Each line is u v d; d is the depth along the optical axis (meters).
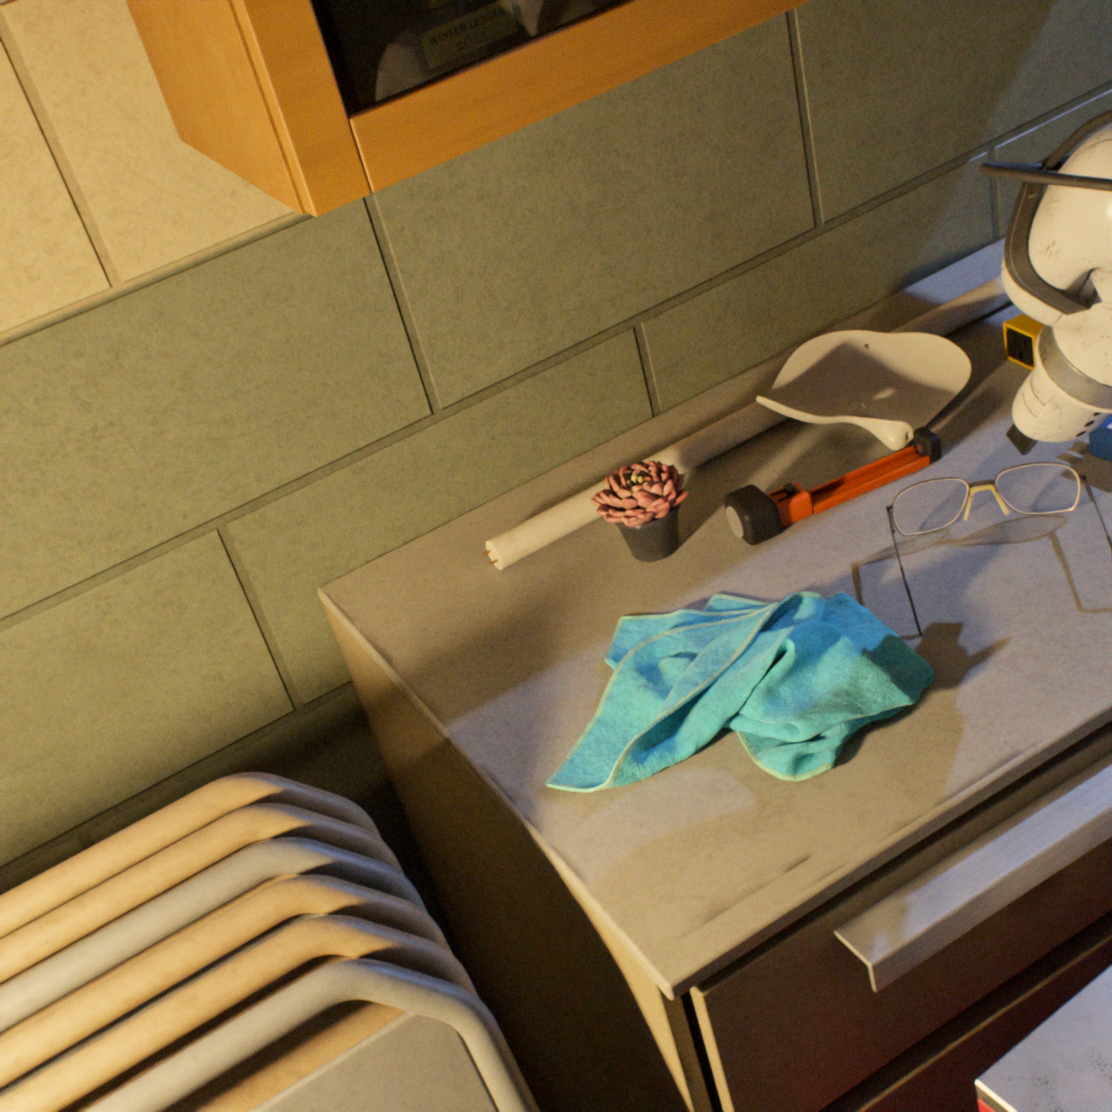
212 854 0.894
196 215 1.116
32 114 1.038
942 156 1.434
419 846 1.440
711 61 1.274
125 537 1.188
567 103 0.933
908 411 1.286
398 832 1.441
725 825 0.945
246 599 1.262
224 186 1.118
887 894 0.919
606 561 1.214
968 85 1.416
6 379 1.098
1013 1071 0.903
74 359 1.115
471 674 1.135
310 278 1.177
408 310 1.228
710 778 0.982
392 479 1.283
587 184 1.262
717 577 1.160
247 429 1.201
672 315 1.356
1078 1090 0.884
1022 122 1.465
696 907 0.897
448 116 0.899
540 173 1.237
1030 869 0.920
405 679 1.150
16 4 1.008
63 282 1.090
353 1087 0.850
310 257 1.170
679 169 1.300
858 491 1.201
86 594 1.192
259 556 1.251
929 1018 0.992
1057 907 1.013
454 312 1.249
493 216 1.232
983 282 1.443
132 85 1.061
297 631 1.298
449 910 1.457
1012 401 1.262
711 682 1.016
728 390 1.394
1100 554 1.074
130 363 1.136
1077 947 1.055
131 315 1.122
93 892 0.878
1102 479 1.145
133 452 1.164
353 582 1.280
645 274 1.325
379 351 1.230
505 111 0.915
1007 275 0.912
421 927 0.900
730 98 1.297
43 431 1.125
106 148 1.068
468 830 1.176
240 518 1.229
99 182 1.075
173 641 1.245
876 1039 0.973
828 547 1.157
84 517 1.166
